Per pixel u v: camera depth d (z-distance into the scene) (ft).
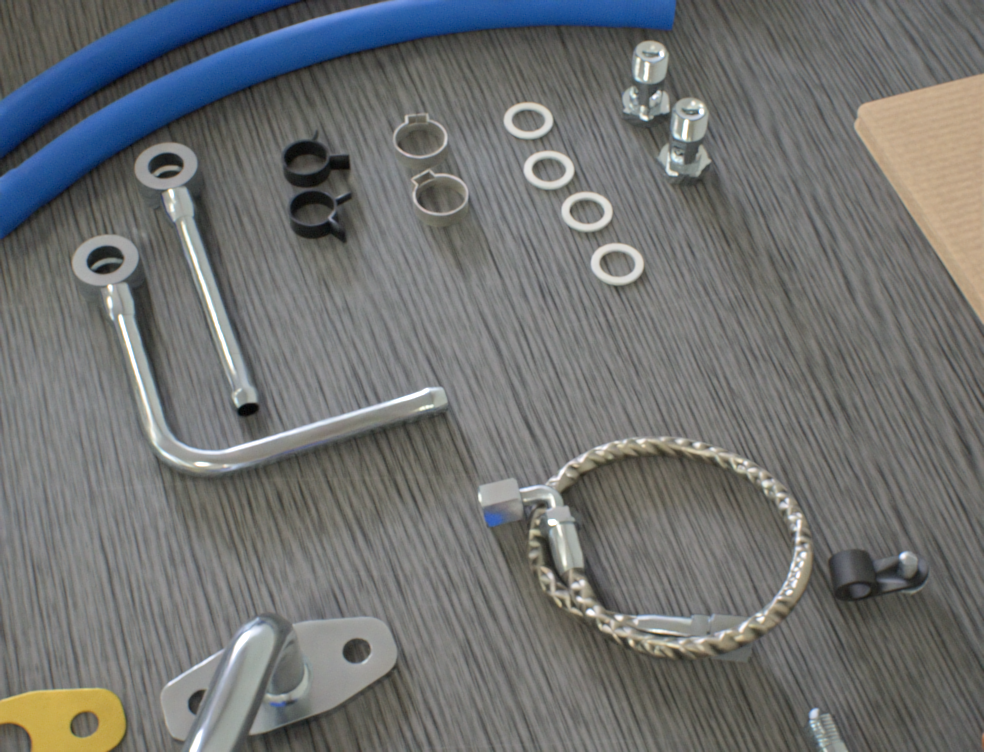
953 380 1.947
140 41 2.217
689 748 1.666
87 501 1.837
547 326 1.991
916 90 2.242
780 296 2.022
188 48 2.281
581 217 2.098
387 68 2.260
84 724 1.676
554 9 2.272
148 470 1.862
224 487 1.849
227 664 1.524
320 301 2.012
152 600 1.762
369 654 1.726
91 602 1.760
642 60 2.115
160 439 1.847
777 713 1.690
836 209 2.109
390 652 1.710
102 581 1.776
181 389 1.930
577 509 1.835
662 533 1.818
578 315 2.002
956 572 1.791
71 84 2.170
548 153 2.158
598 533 1.817
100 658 1.721
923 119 2.167
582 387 1.937
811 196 2.123
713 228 2.088
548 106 2.218
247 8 2.282
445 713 1.687
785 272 2.045
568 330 1.988
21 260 2.047
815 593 1.774
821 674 1.716
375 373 1.946
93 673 1.711
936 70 2.266
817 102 2.226
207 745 1.461
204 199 2.111
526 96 2.229
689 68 2.264
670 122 2.201
